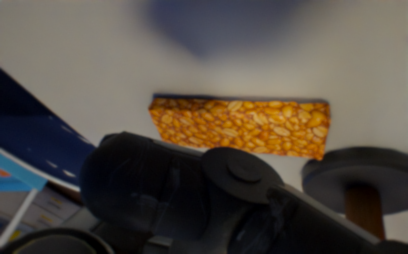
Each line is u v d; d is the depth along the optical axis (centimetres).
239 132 18.6
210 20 14.2
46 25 17.1
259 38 14.4
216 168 6.3
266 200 5.8
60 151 84.2
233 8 13.4
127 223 6.0
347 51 13.8
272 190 6.1
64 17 16.2
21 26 17.6
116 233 7.3
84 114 24.1
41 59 19.7
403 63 13.5
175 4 14.0
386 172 18.5
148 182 5.8
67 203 296.6
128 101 21.2
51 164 81.6
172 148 6.7
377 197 20.0
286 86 16.4
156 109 19.0
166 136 21.1
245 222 5.7
